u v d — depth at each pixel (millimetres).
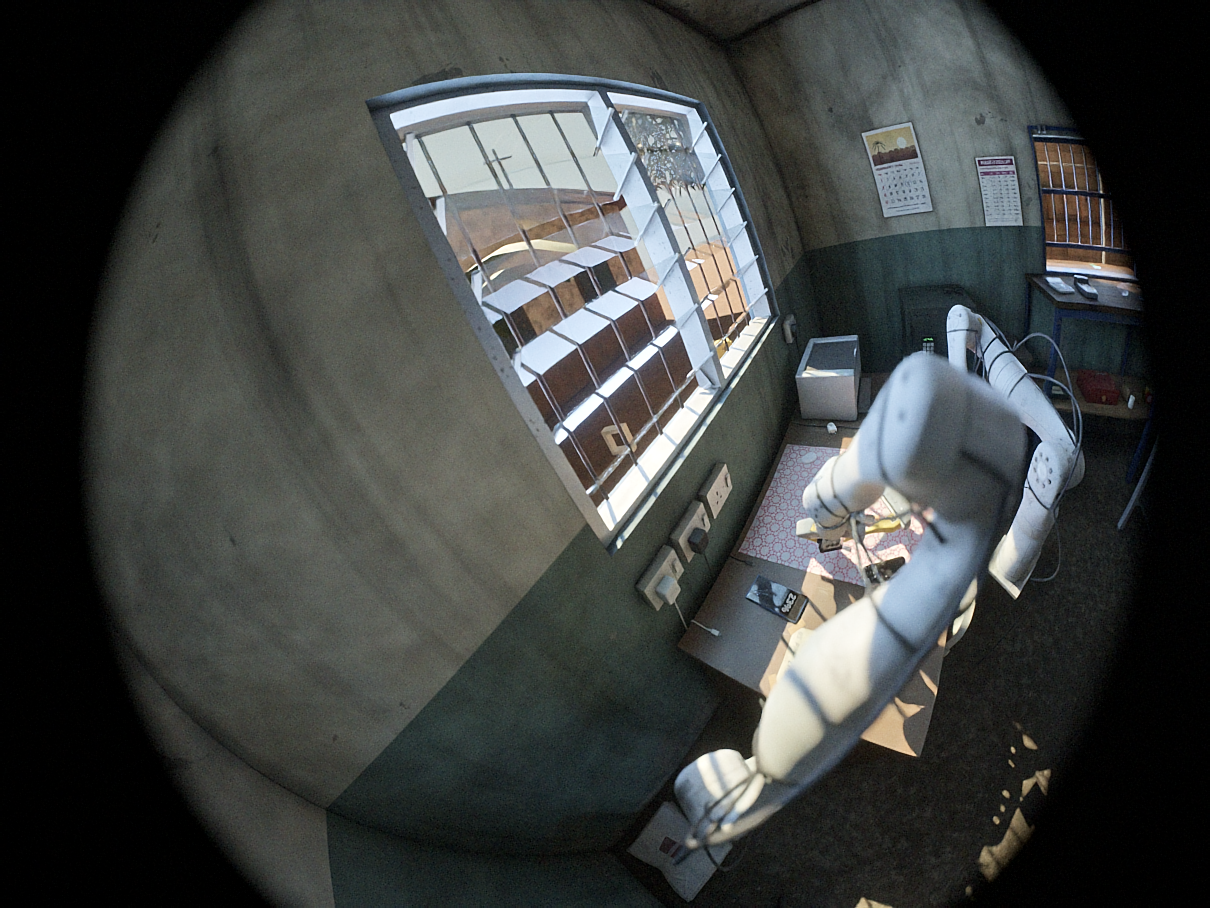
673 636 774
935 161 667
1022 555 242
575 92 491
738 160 950
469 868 296
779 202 1268
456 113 367
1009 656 392
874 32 423
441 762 352
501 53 329
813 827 490
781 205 1288
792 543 759
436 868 241
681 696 849
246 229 150
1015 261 559
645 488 698
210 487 154
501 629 447
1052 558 402
